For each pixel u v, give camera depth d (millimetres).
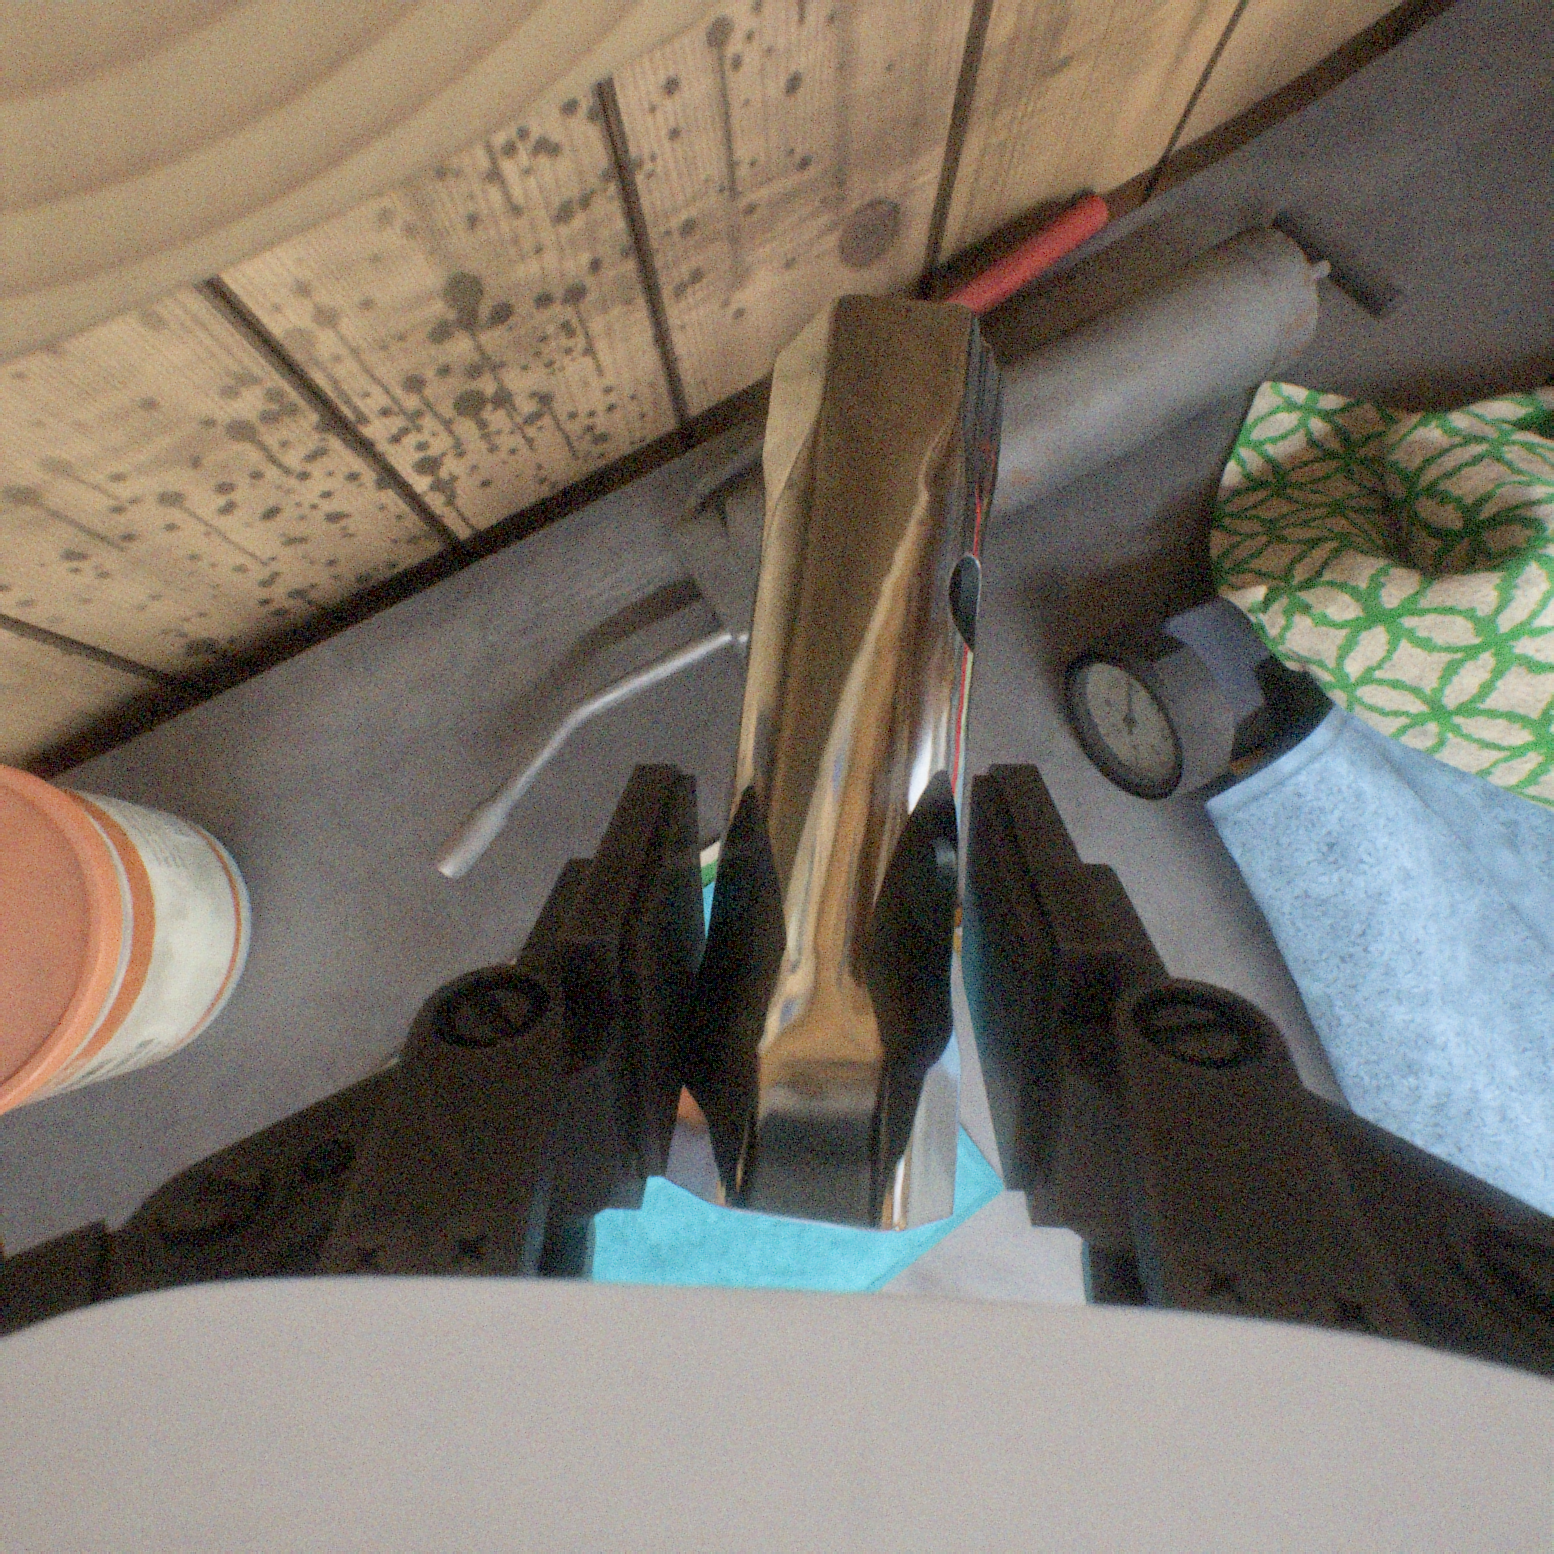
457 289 353
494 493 485
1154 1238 58
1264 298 412
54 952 349
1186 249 482
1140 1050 73
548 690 463
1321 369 469
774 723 115
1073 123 454
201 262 55
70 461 344
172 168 50
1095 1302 78
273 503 413
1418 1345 53
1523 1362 59
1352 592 369
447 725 463
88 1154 440
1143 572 458
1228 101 512
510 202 332
